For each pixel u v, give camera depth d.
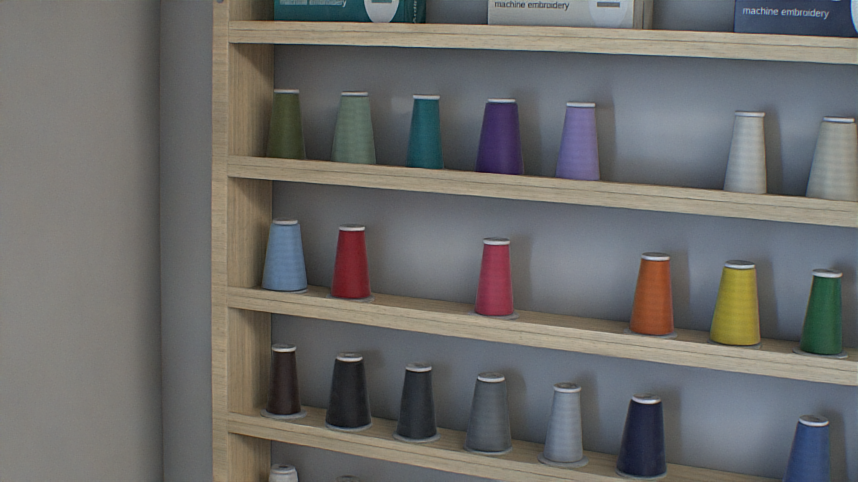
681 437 1.145
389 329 1.257
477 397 1.168
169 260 1.359
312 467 1.319
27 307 1.180
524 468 1.123
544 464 1.141
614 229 1.144
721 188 1.097
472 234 1.205
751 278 1.050
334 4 1.159
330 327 1.286
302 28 1.154
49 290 1.206
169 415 1.390
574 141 1.091
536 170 1.168
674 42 1.012
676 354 1.049
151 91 1.320
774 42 0.978
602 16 1.052
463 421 1.237
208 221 1.331
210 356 1.354
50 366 1.217
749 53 0.987
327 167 1.164
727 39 0.993
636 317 1.090
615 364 1.162
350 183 1.156
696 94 1.095
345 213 1.260
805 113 1.057
